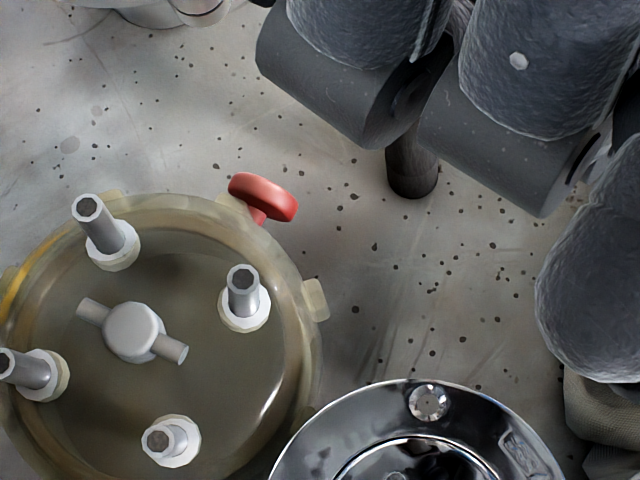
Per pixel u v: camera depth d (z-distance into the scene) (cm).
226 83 48.5
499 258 45.8
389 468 36.0
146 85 48.8
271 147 47.7
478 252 45.9
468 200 46.5
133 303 36.6
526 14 13.7
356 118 16.0
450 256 46.0
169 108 48.5
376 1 14.8
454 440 36.3
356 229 46.6
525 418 44.2
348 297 45.9
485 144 15.2
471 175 15.7
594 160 17.1
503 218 46.2
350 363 45.3
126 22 49.6
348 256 46.3
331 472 36.3
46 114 48.8
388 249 46.3
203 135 48.0
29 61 49.5
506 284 45.5
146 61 49.1
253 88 48.4
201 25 41.2
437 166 45.3
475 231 46.1
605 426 41.1
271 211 42.9
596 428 41.5
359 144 16.4
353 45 15.4
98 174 48.0
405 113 16.6
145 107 48.6
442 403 36.8
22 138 48.7
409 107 16.6
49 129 48.7
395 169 44.2
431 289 45.7
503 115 14.7
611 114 15.1
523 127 14.7
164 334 36.7
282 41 16.2
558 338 13.6
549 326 13.7
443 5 15.3
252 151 47.7
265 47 16.4
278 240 46.7
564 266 13.6
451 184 46.7
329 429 36.7
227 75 48.6
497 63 14.3
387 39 15.3
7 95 49.2
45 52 49.5
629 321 13.2
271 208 42.7
